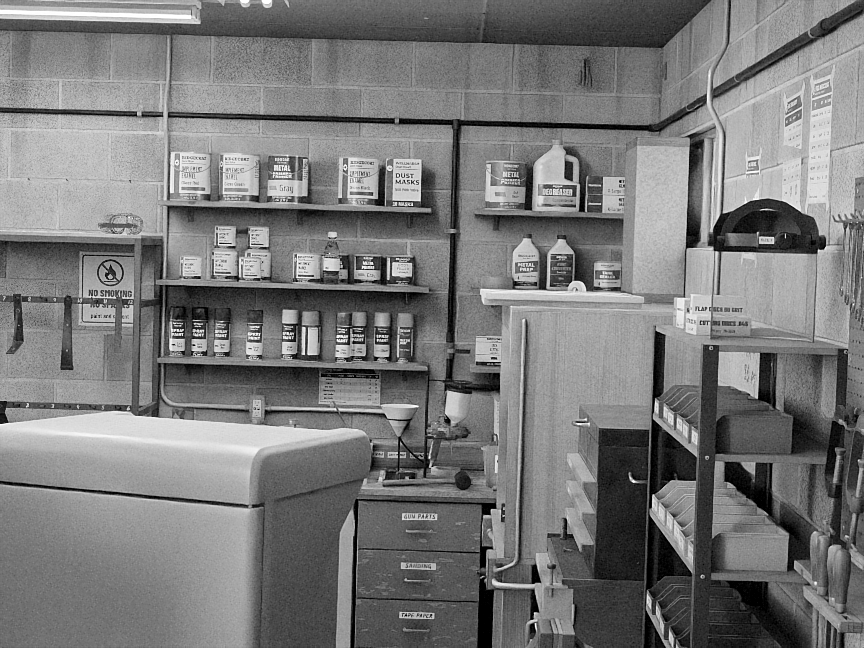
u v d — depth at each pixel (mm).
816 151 3715
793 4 4025
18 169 6687
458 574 6129
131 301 6506
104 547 4060
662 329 3976
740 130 4733
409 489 6113
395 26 6201
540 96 6642
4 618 4173
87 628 4083
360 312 6608
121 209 6688
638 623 4221
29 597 4144
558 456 5066
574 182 6508
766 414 3445
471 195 6664
